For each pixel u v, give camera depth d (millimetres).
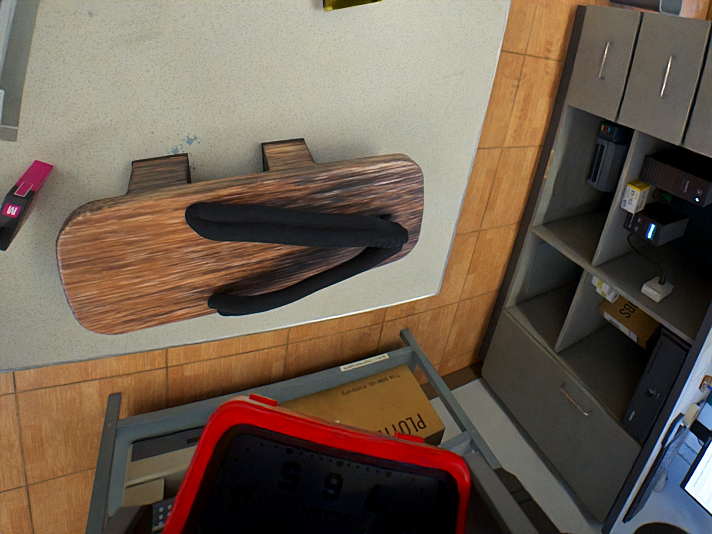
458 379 1722
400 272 396
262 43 283
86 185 230
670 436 1048
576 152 1735
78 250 191
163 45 245
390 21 337
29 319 218
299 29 296
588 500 1155
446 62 376
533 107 1657
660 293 1219
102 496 691
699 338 999
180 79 255
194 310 234
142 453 844
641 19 1482
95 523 641
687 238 1602
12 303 211
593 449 1189
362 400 1196
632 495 1065
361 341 1405
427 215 400
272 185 252
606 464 1138
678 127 1193
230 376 1127
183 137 262
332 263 288
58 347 230
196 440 924
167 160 251
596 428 1200
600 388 1293
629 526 1131
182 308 229
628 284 1308
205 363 1073
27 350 219
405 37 347
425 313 1565
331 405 1152
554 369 1400
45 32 205
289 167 271
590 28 1549
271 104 294
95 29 220
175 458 863
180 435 923
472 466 82
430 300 1564
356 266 258
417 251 403
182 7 248
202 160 272
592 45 1531
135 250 209
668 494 1254
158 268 218
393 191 306
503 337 1655
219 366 1101
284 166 271
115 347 252
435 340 1639
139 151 246
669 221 1363
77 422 880
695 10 2403
